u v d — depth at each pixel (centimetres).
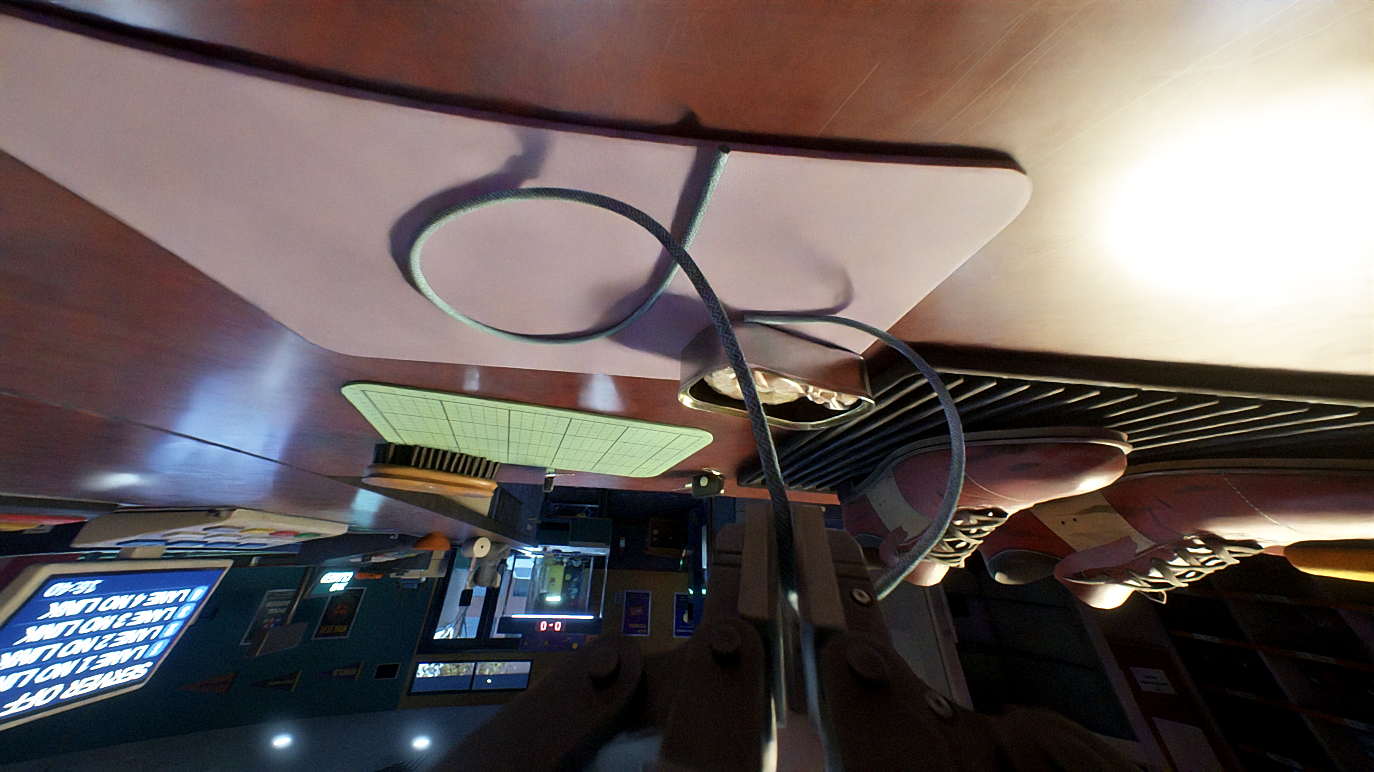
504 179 14.1
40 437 46.0
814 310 20.0
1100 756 5.3
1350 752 222.0
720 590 8.6
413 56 11.5
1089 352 23.4
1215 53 11.4
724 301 19.6
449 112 12.4
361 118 12.7
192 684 714.2
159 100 13.0
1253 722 247.8
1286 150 13.7
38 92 13.4
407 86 12.2
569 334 23.0
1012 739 5.6
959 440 17.0
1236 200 15.1
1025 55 11.1
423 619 764.4
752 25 10.5
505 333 22.8
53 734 691.8
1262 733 246.4
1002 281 18.4
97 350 28.4
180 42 12.1
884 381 25.5
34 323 25.8
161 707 704.0
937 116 12.3
